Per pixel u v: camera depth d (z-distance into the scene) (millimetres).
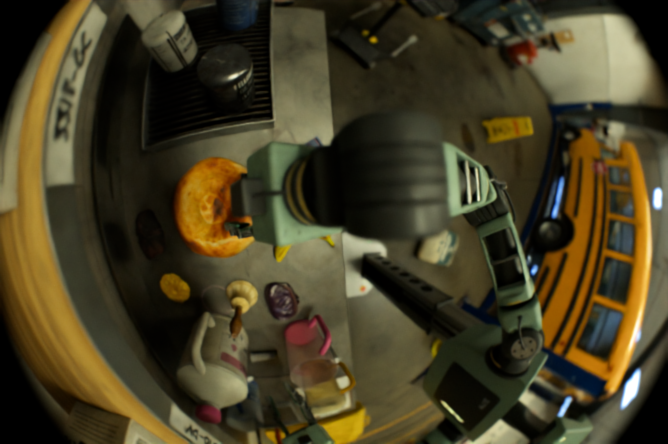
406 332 2000
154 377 248
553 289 1733
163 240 335
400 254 1733
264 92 348
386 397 2250
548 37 1189
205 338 322
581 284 1362
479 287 2456
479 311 2054
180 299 374
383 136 90
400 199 92
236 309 363
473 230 2112
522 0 585
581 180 2079
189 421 71
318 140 406
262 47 319
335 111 1312
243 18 242
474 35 1723
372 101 1393
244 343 403
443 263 1832
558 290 1664
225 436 374
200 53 272
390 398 2303
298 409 579
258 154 162
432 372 429
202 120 337
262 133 397
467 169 177
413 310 816
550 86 2771
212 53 192
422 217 92
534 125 2705
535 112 2727
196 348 246
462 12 1226
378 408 2277
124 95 229
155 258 344
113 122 216
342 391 436
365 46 1150
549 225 2445
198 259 389
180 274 375
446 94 1648
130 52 183
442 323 652
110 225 236
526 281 251
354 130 98
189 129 329
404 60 1420
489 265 307
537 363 235
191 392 216
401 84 1453
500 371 259
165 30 140
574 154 2558
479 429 223
